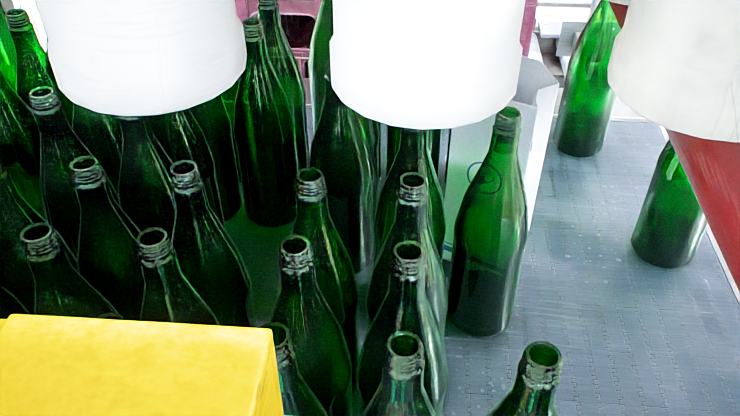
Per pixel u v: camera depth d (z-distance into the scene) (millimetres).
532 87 825
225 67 225
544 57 3017
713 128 205
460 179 883
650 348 864
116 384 139
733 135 205
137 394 137
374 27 197
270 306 917
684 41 197
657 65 207
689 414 793
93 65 209
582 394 813
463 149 853
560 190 1105
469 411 795
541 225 1041
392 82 205
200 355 144
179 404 135
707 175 464
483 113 213
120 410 134
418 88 204
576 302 923
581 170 1146
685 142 501
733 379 830
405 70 202
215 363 143
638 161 1165
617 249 1001
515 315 905
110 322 151
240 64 235
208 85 222
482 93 208
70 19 200
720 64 195
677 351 861
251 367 142
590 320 899
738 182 438
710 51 194
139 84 210
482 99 210
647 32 207
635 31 214
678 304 920
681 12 195
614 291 938
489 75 208
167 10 201
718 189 449
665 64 205
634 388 819
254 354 145
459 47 196
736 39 189
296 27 2415
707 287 944
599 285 946
